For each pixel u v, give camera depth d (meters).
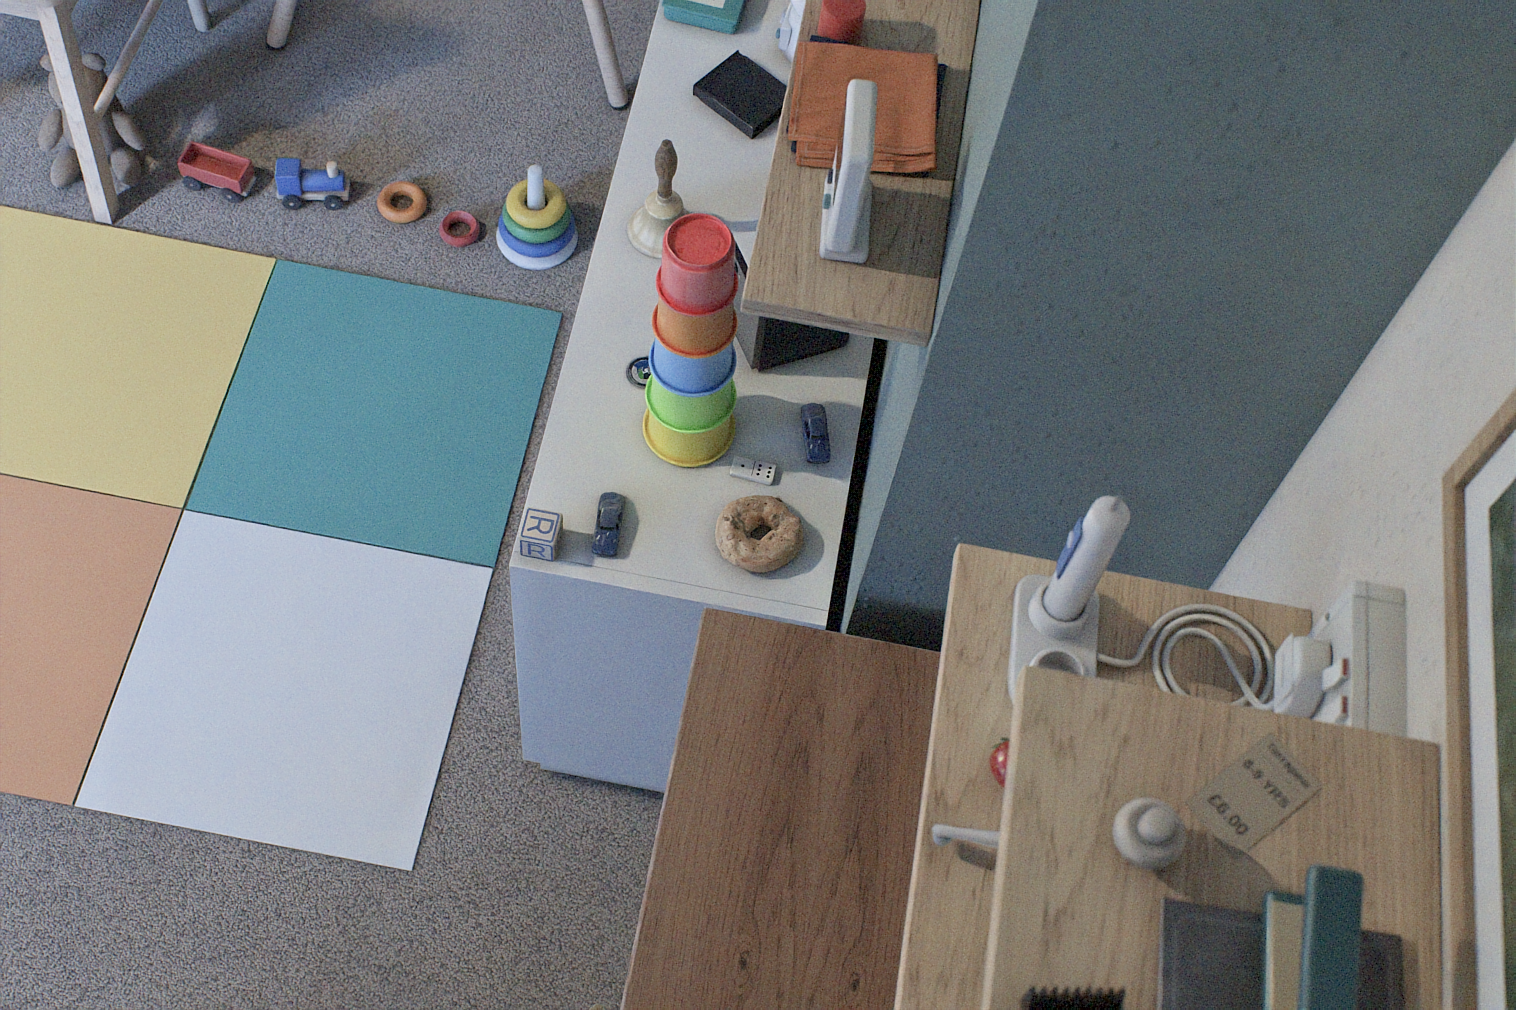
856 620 1.809
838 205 1.374
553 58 3.084
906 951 1.175
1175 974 0.957
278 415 2.703
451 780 2.457
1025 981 0.953
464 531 2.634
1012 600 1.303
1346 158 1.139
